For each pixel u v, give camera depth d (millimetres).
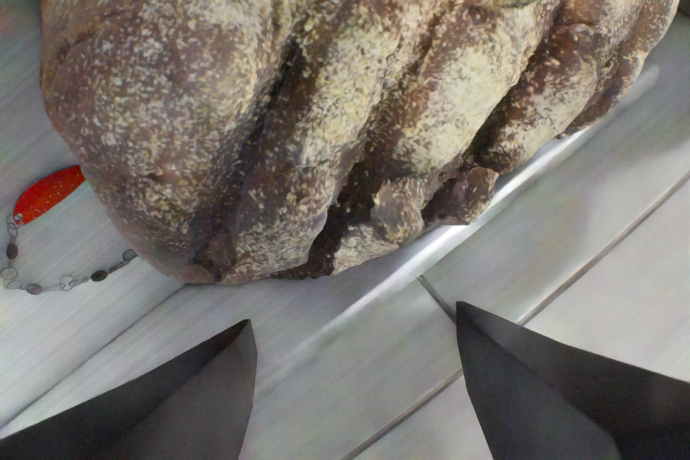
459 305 138
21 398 269
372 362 267
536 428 94
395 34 108
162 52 100
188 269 136
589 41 127
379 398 259
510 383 104
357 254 141
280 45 105
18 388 263
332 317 256
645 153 274
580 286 257
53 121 112
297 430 262
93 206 220
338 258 142
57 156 196
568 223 270
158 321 276
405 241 131
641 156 274
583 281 258
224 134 108
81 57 101
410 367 262
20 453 76
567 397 81
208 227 126
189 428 104
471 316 128
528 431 97
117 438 81
